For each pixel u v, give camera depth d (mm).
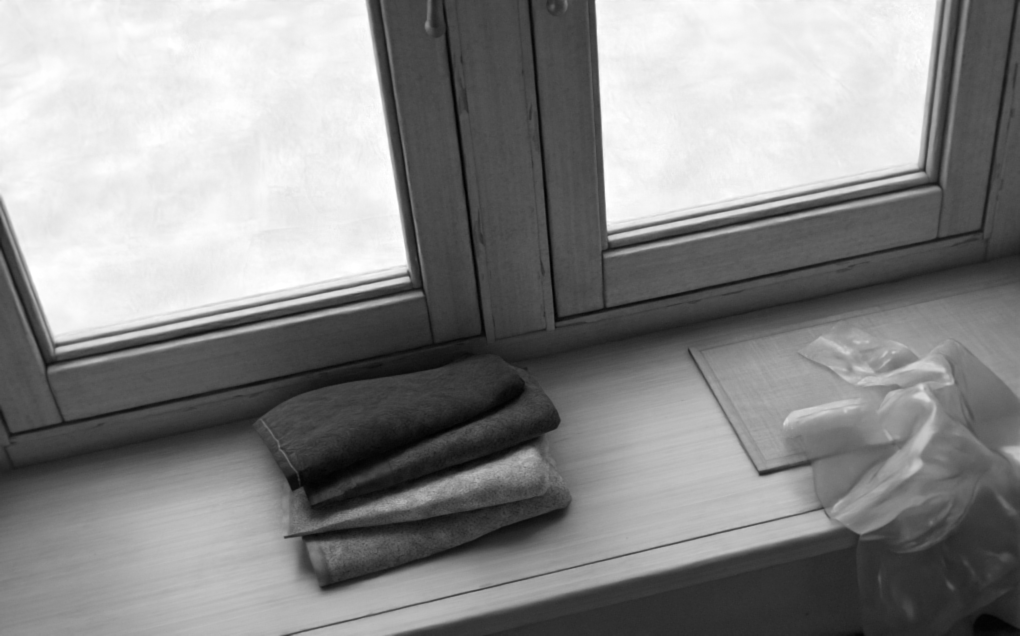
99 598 971
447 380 1042
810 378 1096
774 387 1090
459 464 1005
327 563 956
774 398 1079
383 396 1034
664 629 1022
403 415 1004
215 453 1093
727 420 1068
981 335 1121
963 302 1161
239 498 1045
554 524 991
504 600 934
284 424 1023
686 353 1144
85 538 1024
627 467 1034
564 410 1097
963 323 1137
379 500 980
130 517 1039
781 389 1088
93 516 1044
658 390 1107
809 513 976
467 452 993
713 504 993
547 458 1012
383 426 995
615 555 959
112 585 981
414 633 920
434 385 1038
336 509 979
